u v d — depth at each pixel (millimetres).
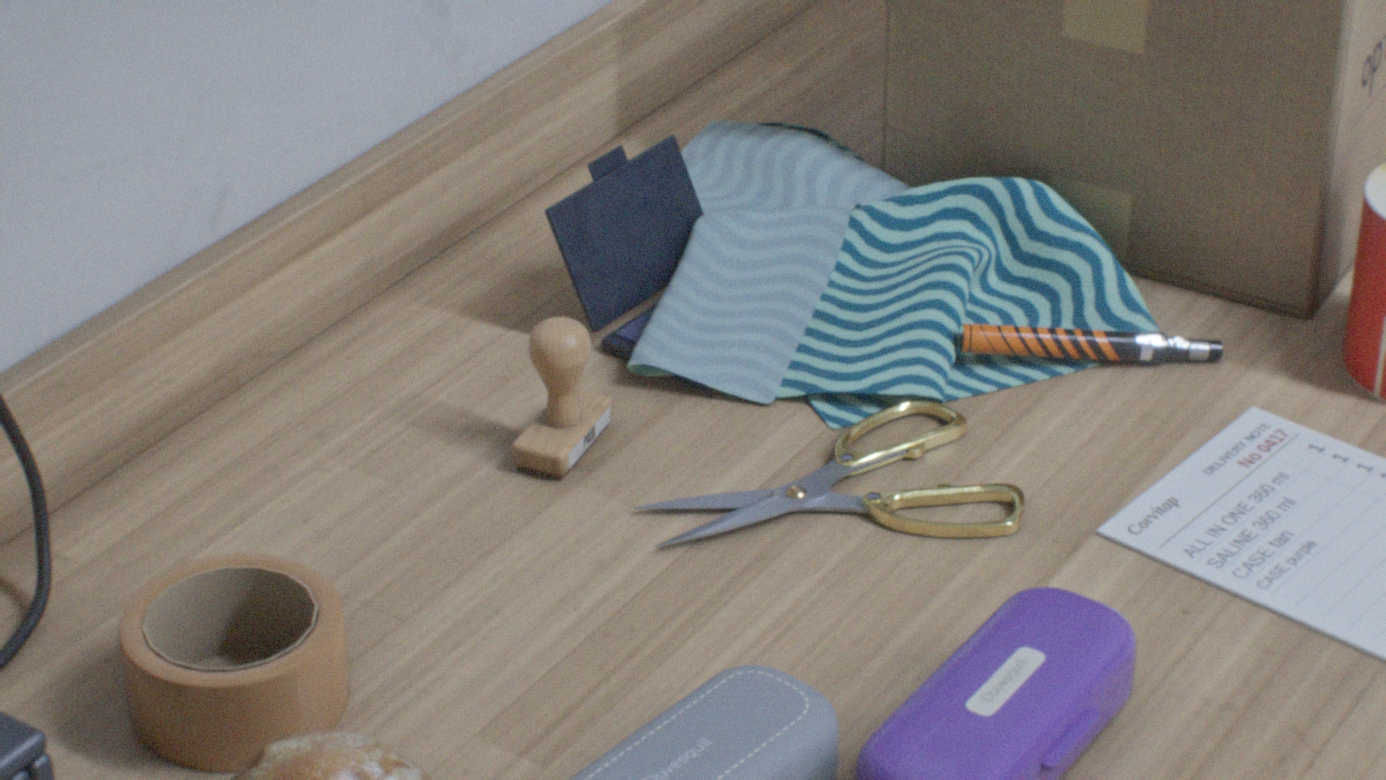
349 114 1529
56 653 1290
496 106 1611
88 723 1246
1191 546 1349
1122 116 1533
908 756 1150
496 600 1321
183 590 1258
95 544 1364
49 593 1311
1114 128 1539
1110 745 1225
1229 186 1519
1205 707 1247
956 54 1571
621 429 1447
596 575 1338
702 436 1441
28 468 1313
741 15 1818
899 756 1151
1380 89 1528
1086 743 1209
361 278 1549
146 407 1424
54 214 1354
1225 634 1293
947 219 1564
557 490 1400
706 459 1423
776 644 1290
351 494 1399
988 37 1554
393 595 1326
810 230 1565
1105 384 1480
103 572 1344
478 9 1602
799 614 1309
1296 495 1385
